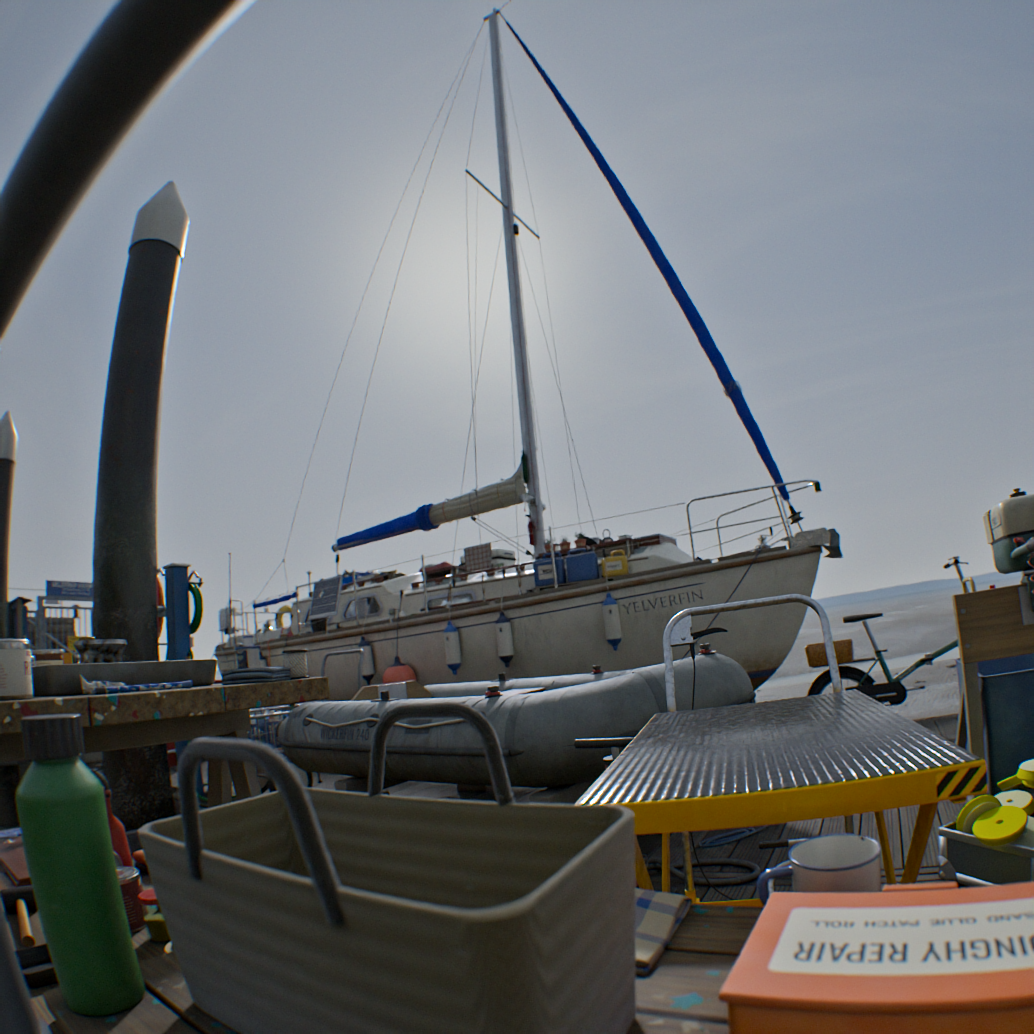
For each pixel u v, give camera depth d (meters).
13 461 5.912
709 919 0.536
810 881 0.451
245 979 0.342
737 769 0.700
